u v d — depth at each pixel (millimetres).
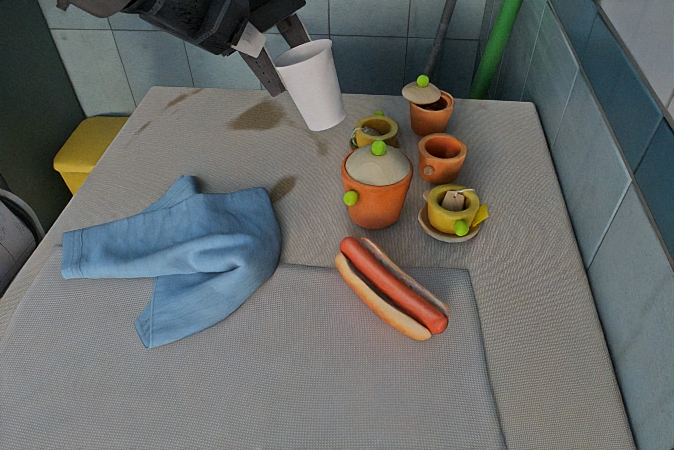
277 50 1395
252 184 616
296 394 422
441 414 407
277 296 494
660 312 378
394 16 1291
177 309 469
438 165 579
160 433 401
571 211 577
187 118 723
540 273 508
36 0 1360
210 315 464
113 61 1477
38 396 425
